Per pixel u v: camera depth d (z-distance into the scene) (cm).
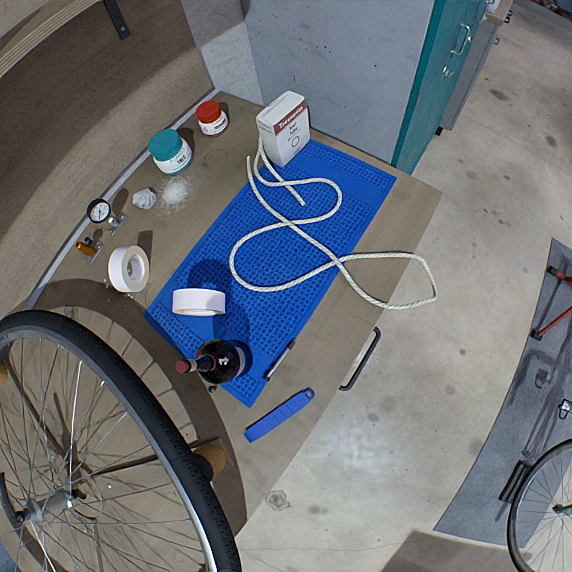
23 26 16.0
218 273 44.4
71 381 32.2
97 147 42.5
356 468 95.2
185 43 48.9
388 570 67.7
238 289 43.5
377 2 43.1
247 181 53.4
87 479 23.3
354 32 50.9
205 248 46.3
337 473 93.8
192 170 54.0
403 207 52.5
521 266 142.7
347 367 39.3
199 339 39.2
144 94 46.9
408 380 114.9
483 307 131.7
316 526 80.0
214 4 50.3
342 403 109.2
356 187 53.6
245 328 40.7
